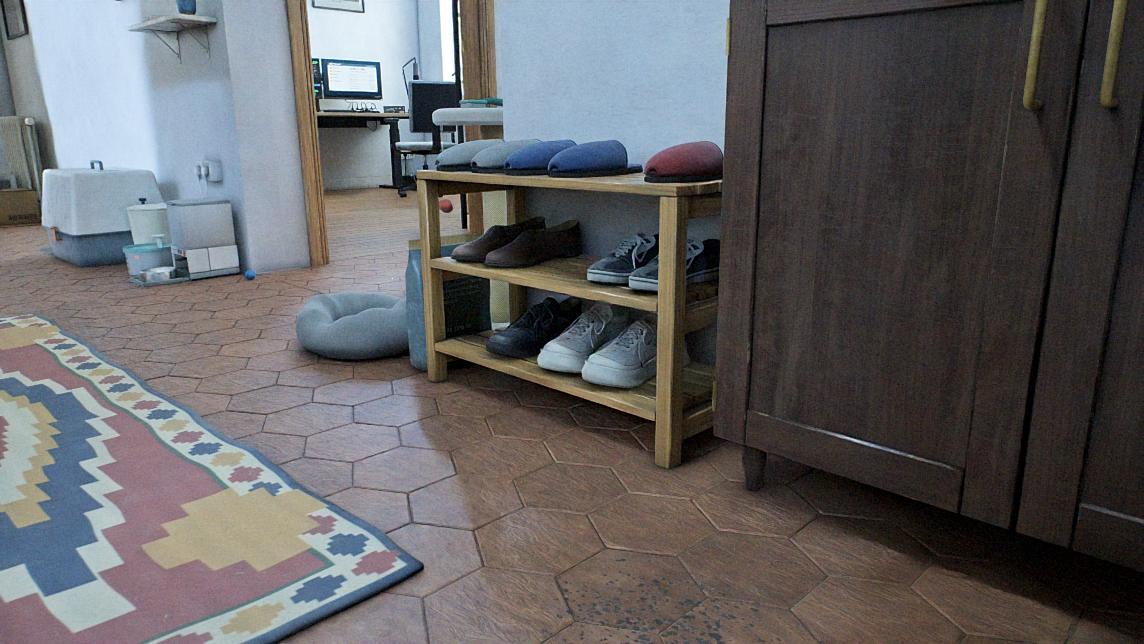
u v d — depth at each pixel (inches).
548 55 72.36
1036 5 32.19
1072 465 35.62
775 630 37.03
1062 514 36.29
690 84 62.02
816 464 44.98
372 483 52.60
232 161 125.85
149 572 41.82
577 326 64.93
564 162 57.76
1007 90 34.99
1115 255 33.02
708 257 58.57
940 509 48.59
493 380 73.84
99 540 45.11
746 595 39.83
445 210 89.72
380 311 79.35
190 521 47.20
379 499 50.32
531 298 80.24
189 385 73.02
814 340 43.95
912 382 40.43
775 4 41.69
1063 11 32.77
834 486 51.74
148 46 142.46
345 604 38.73
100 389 70.96
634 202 68.26
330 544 44.20
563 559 43.23
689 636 36.65
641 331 61.30
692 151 52.84
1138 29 31.14
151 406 66.28
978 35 35.41
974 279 37.39
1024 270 35.56
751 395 47.62
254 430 61.99
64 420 63.71
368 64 290.90
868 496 50.32
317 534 45.29
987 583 40.75
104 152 172.34
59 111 191.66
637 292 55.68
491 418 64.20
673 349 52.21
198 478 52.91
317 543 44.37
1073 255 34.10
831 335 43.16
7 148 214.45
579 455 56.85
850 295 41.96
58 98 190.19
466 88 158.58
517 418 64.15
